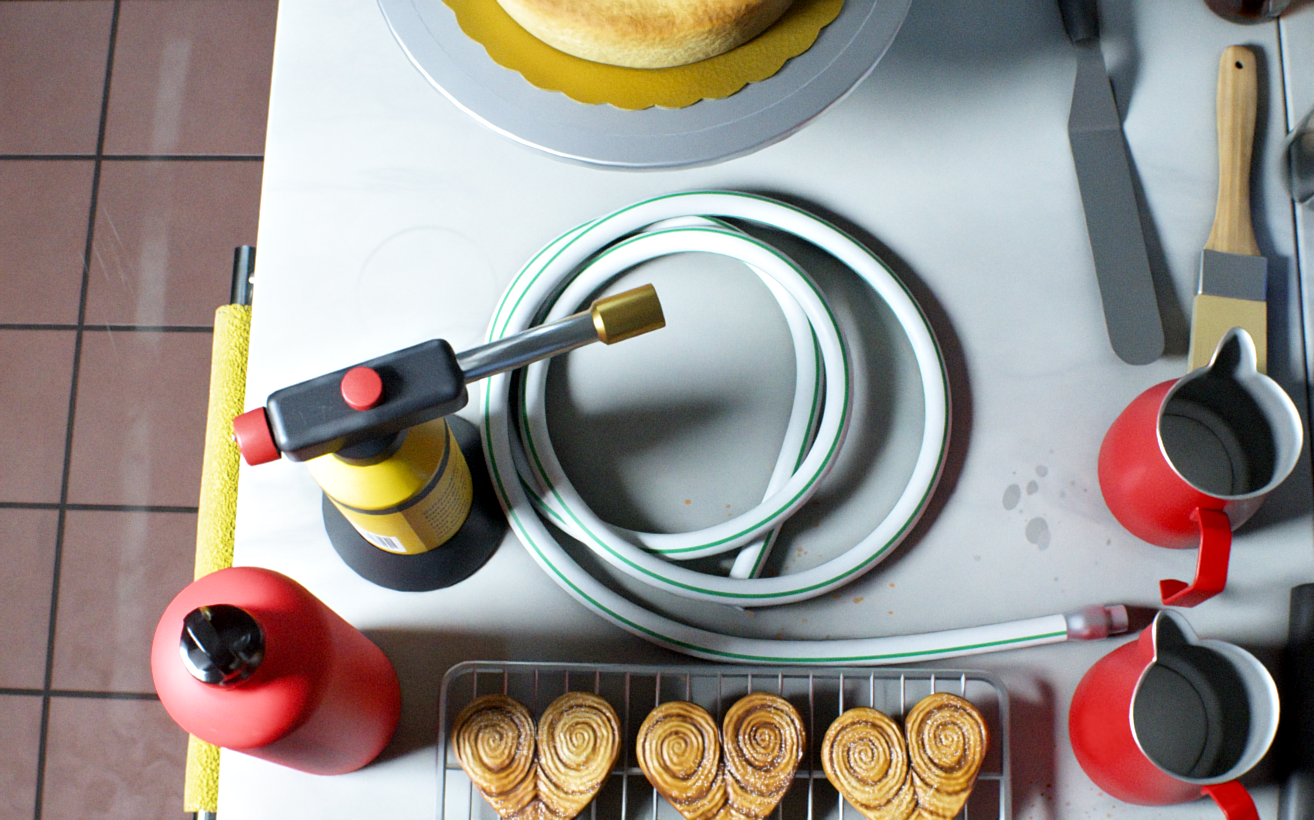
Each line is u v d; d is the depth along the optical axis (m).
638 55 0.917
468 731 0.939
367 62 1.067
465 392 0.801
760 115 0.931
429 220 1.044
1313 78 1.069
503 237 1.042
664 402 1.019
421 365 0.793
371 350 1.025
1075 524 1.003
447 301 1.032
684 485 1.008
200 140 2.019
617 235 1.016
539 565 0.997
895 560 0.998
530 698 0.979
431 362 0.793
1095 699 0.925
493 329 1.013
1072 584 0.995
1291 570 0.998
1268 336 1.030
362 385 0.783
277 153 1.053
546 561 0.979
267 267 1.037
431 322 1.029
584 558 0.998
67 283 1.979
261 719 0.761
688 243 1.017
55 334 1.965
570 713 0.942
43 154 2.016
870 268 1.023
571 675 0.982
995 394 1.021
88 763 1.855
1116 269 1.028
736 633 0.988
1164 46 1.073
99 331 1.966
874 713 0.942
